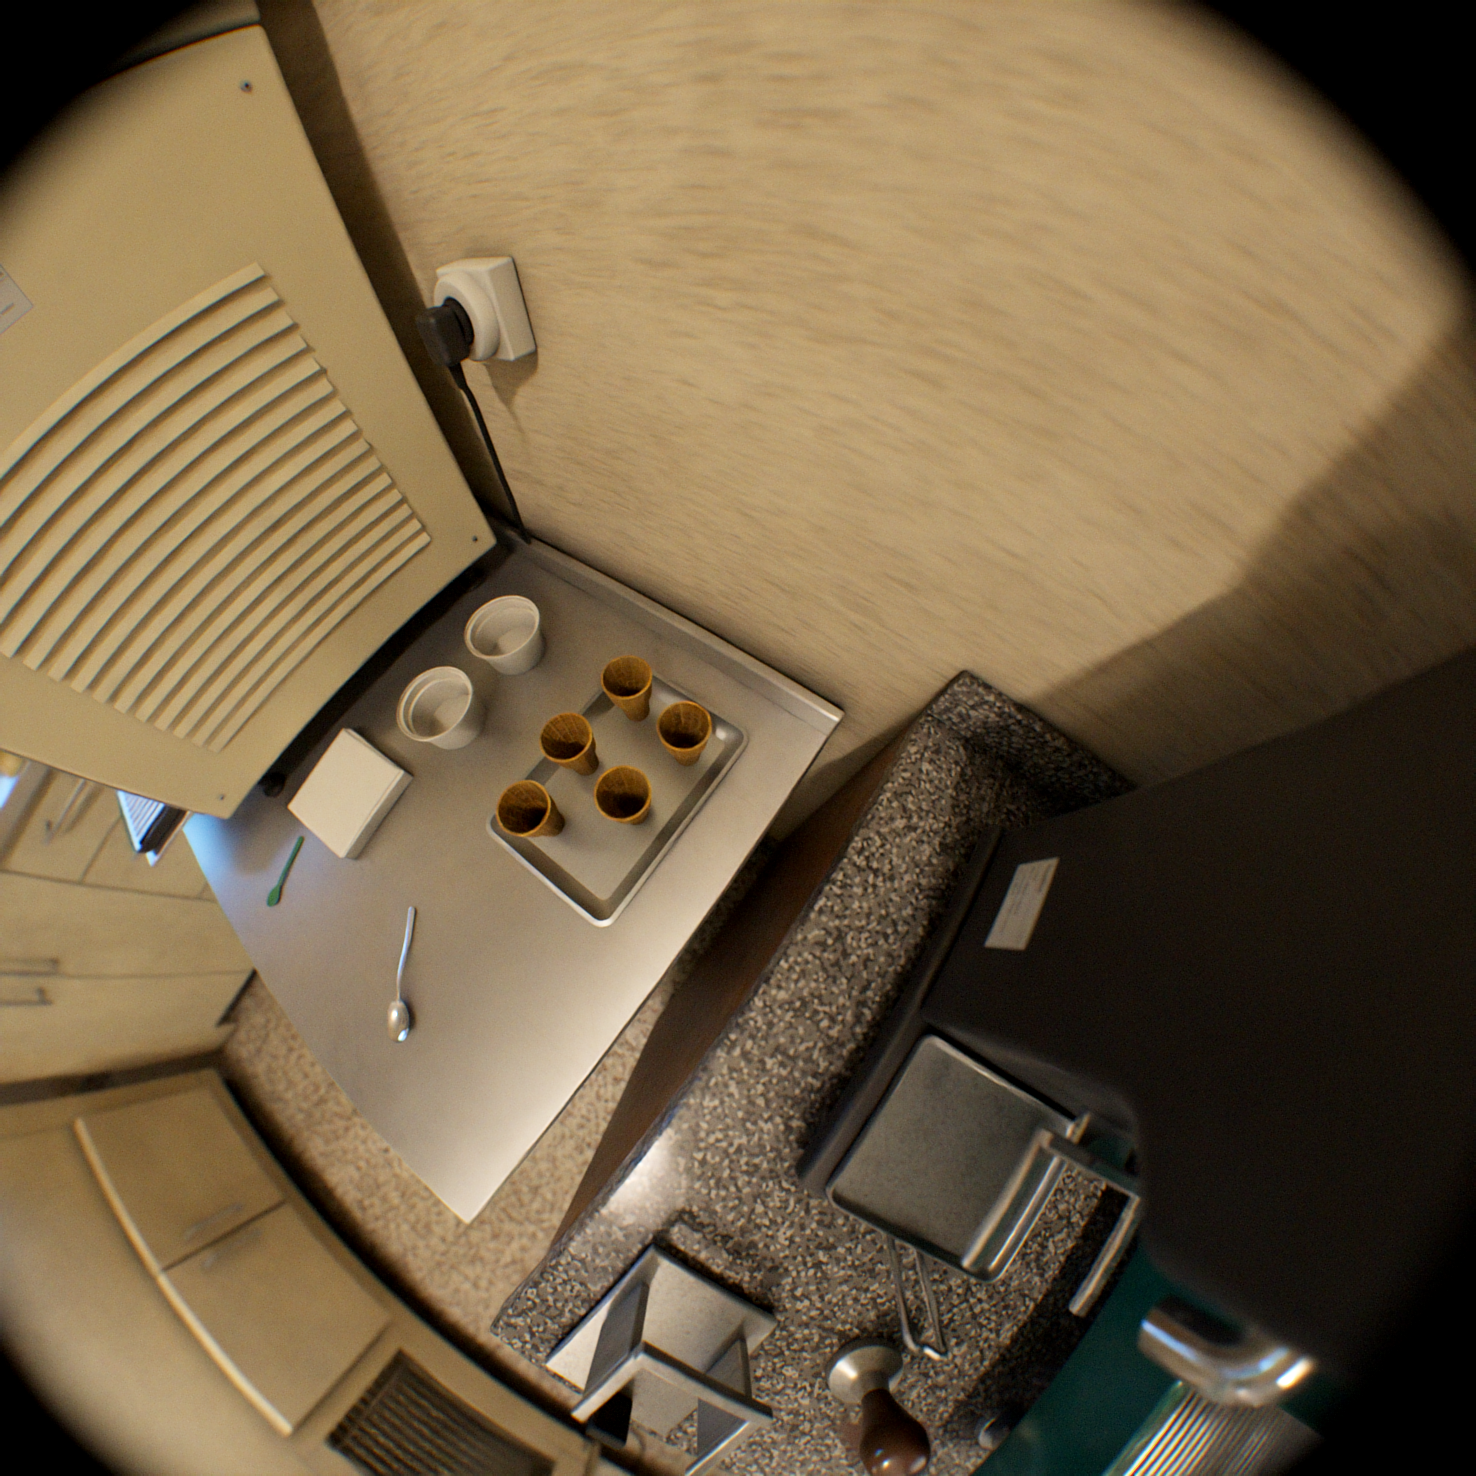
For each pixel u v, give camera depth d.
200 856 0.405
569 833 0.418
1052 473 0.164
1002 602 0.240
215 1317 0.333
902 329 0.153
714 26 0.065
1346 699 0.119
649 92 0.097
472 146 0.139
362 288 0.212
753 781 0.438
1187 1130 0.069
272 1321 0.407
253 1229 0.556
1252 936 0.083
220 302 0.146
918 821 0.320
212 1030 0.896
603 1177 0.274
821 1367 0.175
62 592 0.157
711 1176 0.233
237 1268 0.453
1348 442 0.065
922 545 0.246
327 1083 0.944
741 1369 0.156
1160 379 0.104
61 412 0.104
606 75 0.092
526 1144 0.315
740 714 0.466
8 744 0.152
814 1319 0.191
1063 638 0.229
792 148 0.104
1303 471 0.085
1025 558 0.208
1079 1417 0.091
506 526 0.498
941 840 0.314
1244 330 0.070
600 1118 0.949
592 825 0.421
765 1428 0.155
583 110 0.111
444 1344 0.620
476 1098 0.328
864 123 0.085
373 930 0.382
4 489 0.096
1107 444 0.137
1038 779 0.321
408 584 0.430
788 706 0.456
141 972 0.634
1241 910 0.091
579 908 0.378
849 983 0.278
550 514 0.486
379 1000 0.357
